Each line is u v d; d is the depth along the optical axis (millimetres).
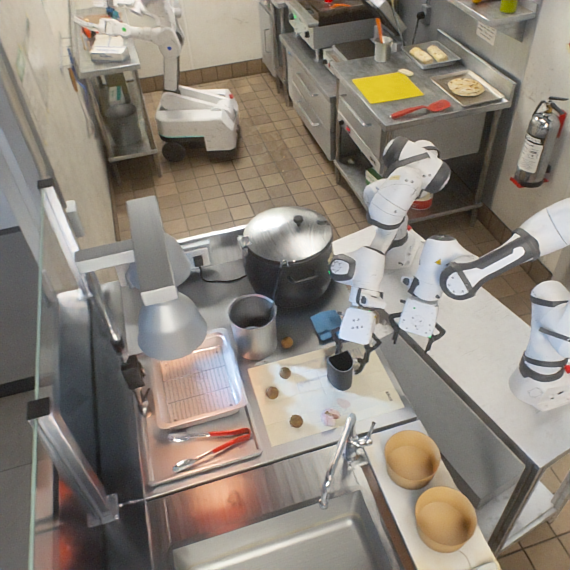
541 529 2321
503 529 1959
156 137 4805
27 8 2363
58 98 2617
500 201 3510
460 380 1867
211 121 4227
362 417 1689
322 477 1558
